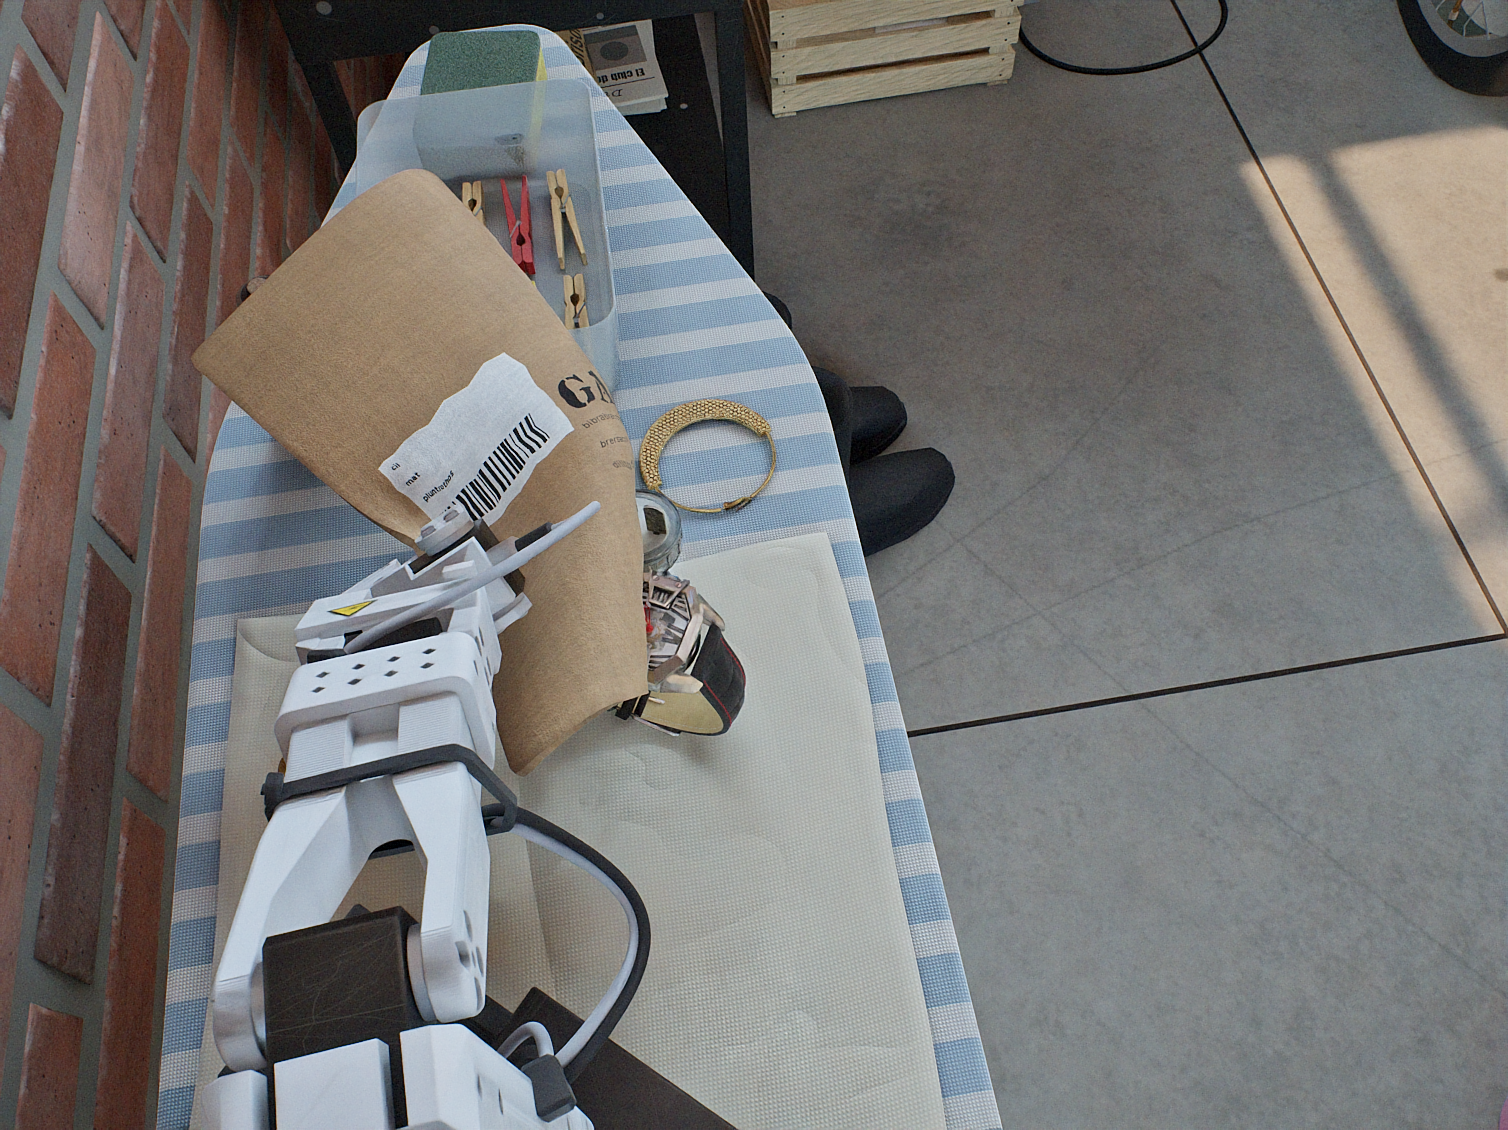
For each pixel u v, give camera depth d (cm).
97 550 75.5
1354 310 183.4
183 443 91.3
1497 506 165.6
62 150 79.3
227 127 113.7
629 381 70.8
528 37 81.1
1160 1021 134.4
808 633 62.0
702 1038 52.7
